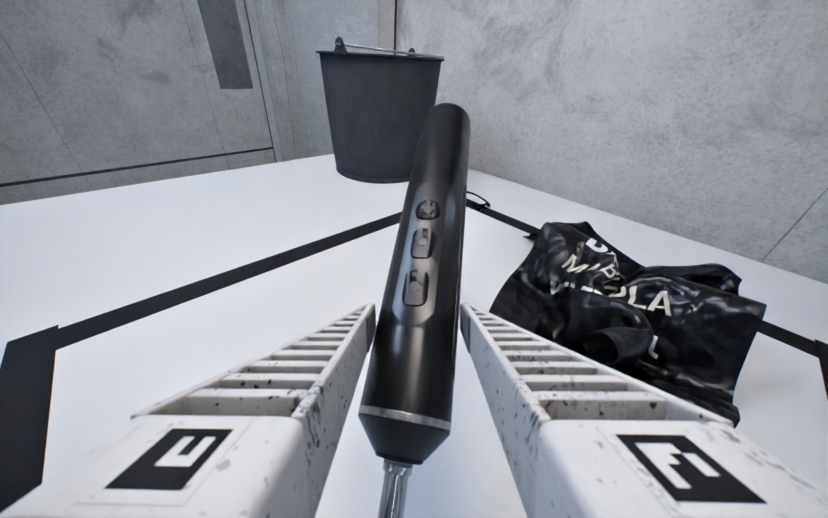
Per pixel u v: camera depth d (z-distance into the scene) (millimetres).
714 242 612
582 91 679
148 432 60
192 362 273
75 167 1110
